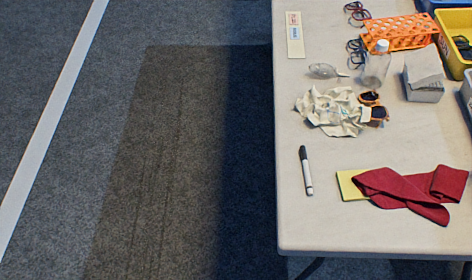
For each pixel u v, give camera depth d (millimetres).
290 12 1372
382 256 859
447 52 1170
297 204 915
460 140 1011
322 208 906
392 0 1399
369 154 994
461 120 1051
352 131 1036
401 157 985
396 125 1049
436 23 1234
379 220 883
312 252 860
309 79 1168
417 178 943
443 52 1196
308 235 867
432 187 911
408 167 966
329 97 1095
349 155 994
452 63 1144
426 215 877
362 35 1269
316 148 1011
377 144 1012
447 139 1014
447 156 982
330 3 1401
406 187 911
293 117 1079
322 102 1100
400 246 844
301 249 855
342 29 1308
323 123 1042
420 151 994
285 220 891
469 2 1254
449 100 1097
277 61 1222
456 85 1131
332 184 944
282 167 979
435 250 838
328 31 1304
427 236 856
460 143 1005
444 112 1071
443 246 841
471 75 1074
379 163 976
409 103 1095
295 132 1046
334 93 1103
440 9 1237
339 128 1045
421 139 1017
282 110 1096
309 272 1337
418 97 1086
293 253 868
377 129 1043
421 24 1216
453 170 941
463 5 1266
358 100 1109
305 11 1377
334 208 905
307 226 880
